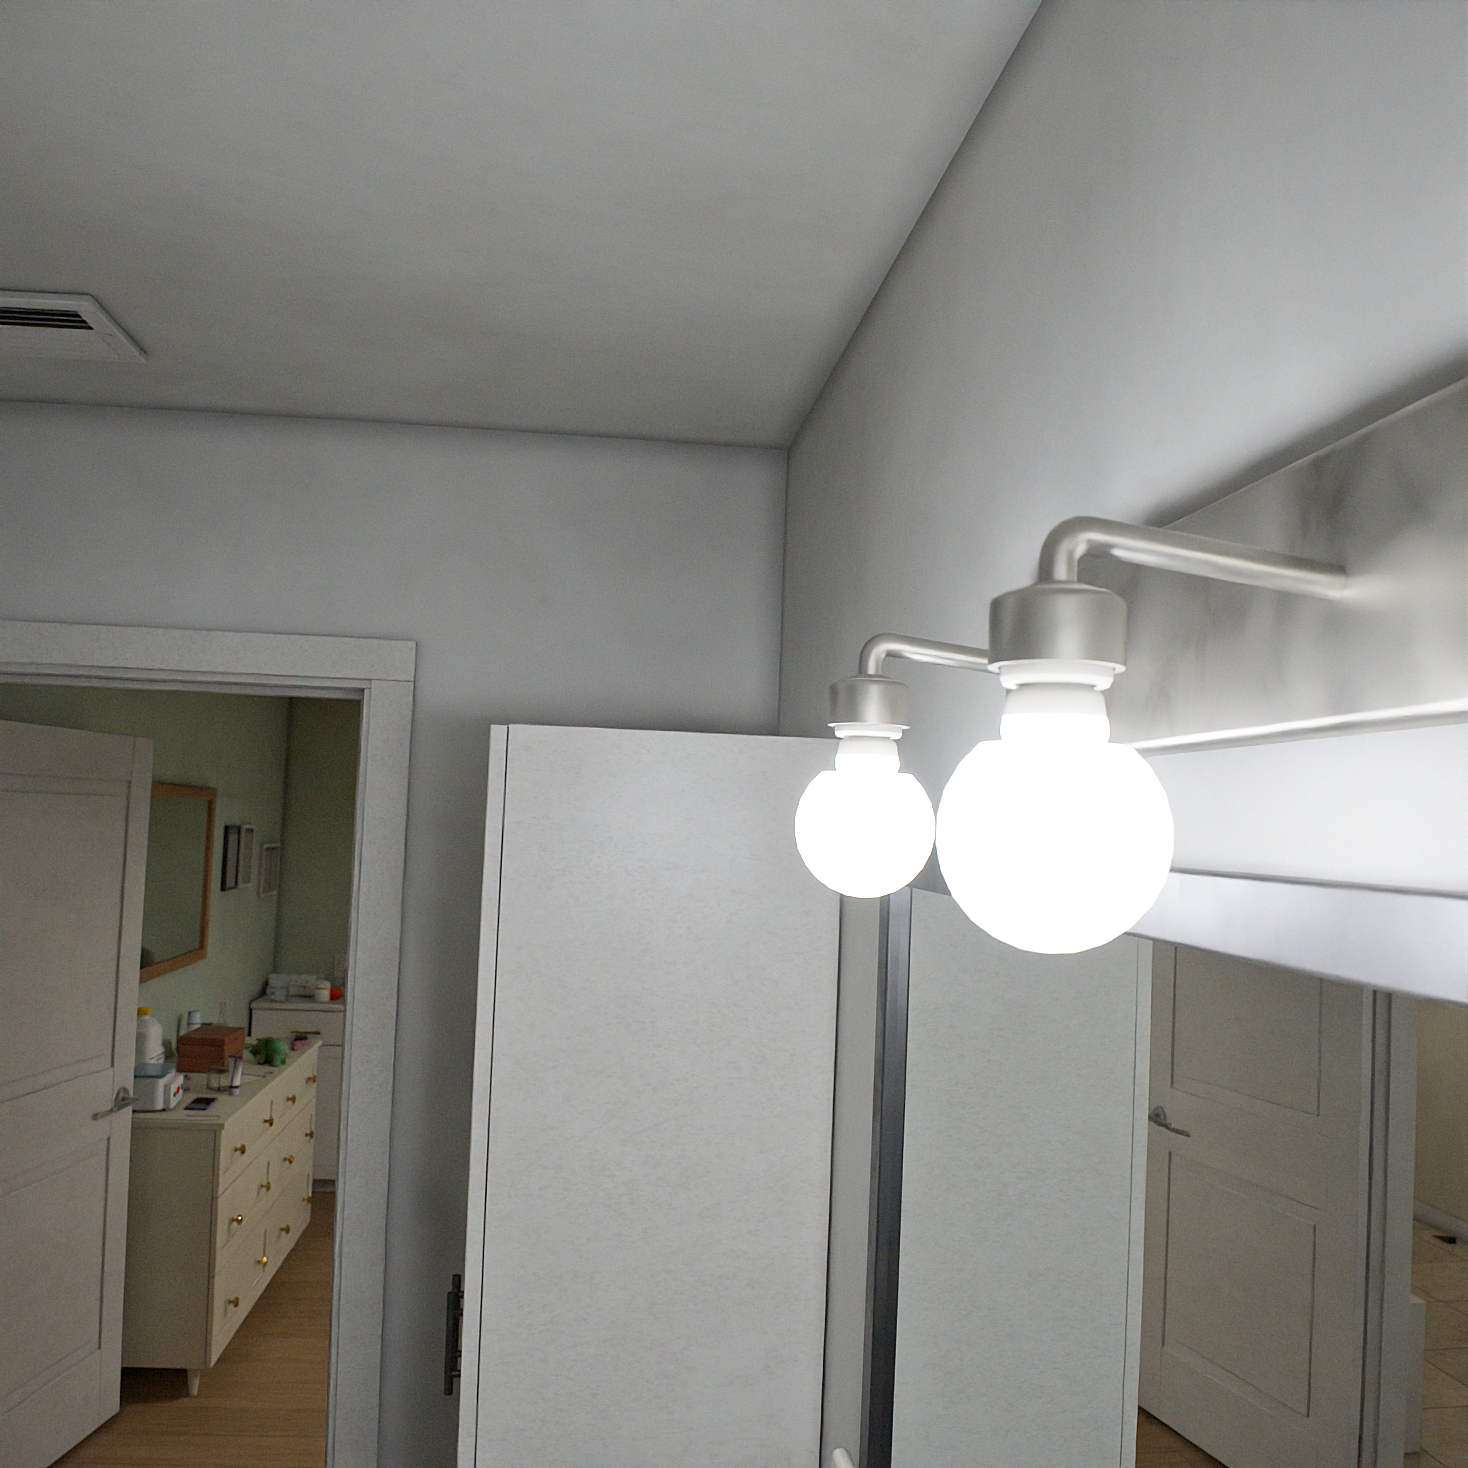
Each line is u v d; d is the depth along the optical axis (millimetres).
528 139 1103
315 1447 3571
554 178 1171
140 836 3767
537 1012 1382
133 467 1902
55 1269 3376
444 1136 1887
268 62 992
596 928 1396
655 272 1372
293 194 1215
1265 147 568
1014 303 921
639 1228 1378
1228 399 597
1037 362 867
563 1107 1378
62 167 1167
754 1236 1392
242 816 5742
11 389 1831
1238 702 532
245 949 5889
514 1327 1356
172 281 1430
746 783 1425
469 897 1916
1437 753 435
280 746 6409
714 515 1998
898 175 1141
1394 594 428
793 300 1432
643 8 912
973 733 976
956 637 1033
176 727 4745
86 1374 3515
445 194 1209
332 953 6507
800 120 1056
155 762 4526
